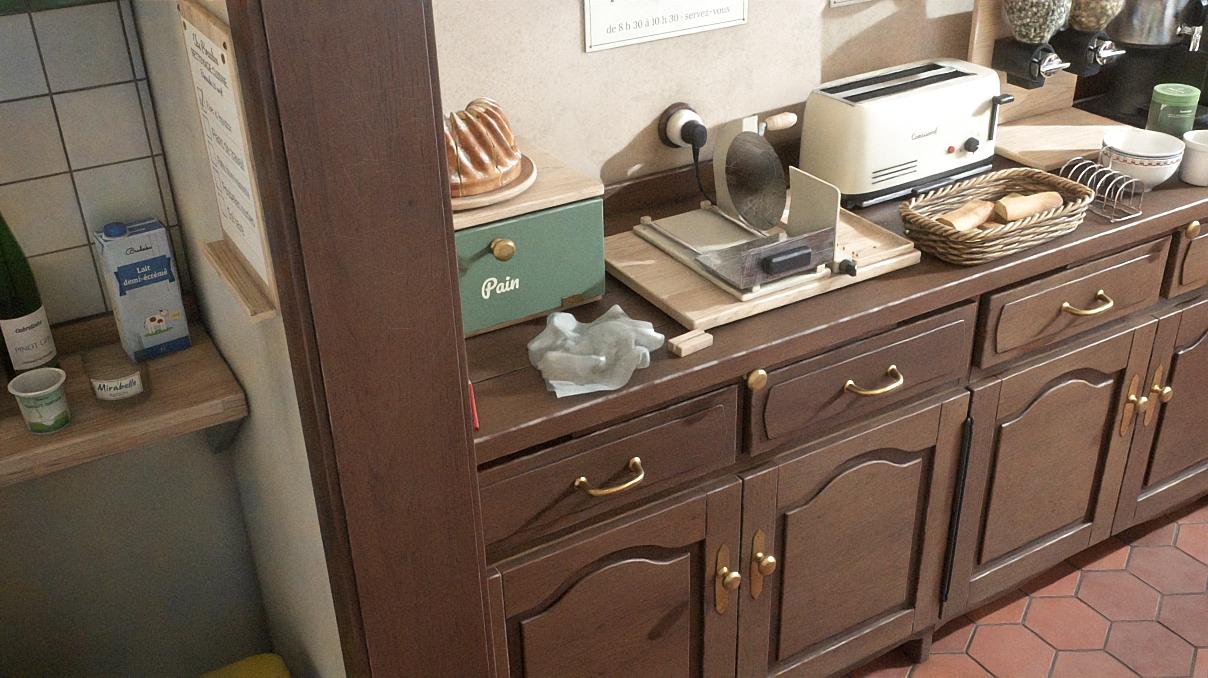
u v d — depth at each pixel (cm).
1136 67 251.3
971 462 215.1
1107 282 213.3
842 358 185.6
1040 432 223.2
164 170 173.1
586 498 169.1
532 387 164.0
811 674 216.8
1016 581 240.7
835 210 181.2
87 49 161.3
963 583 230.6
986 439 214.5
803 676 215.8
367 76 110.0
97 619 198.7
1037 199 203.8
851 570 210.3
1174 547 269.2
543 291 177.8
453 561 139.7
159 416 160.2
